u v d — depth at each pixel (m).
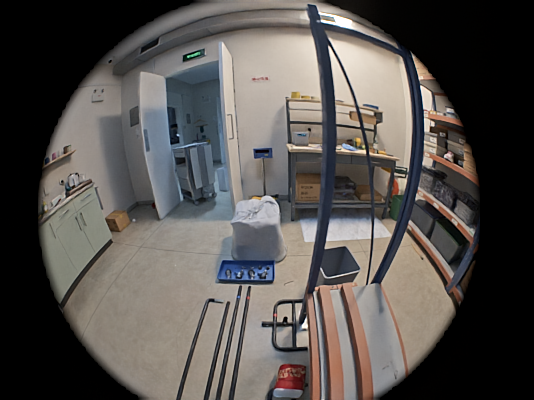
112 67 1.149
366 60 1.289
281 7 0.836
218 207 2.374
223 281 1.227
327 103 0.364
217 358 0.673
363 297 0.612
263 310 0.989
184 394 0.418
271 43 1.393
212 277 1.264
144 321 0.829
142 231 1.898
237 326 0.885
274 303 1.033
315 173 2.108
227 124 1.564
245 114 1.940
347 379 0.299
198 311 0.976
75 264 0.932
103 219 1.475
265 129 2.018
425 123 1.191
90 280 1.032
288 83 1.690
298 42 1.343
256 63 1.575
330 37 1.204
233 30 1.274
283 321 0.839
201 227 1.932
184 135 4.360
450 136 0.691
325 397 0.255
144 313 0.890
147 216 2.275
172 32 1.042
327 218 0.524
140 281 1.166
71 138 0.986
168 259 1.445
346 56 1.337
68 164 1.050
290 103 1.823
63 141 0.842
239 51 1.483
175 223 2.044
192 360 0.645
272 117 1.935
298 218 1.986
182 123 4.144
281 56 1.494
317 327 0.536
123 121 1.964
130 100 1.787
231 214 2.170
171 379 0.492
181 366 0.593
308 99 1.558
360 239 1.531
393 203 1.741
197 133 4.699
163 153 2.073
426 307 0.650
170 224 2.028
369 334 0.442
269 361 0.665
